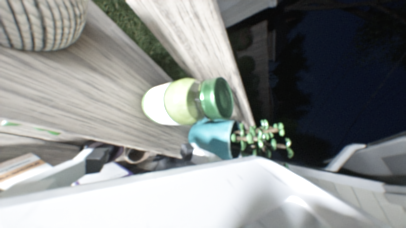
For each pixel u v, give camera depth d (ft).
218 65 0.433
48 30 0.199
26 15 0.166
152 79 0.547
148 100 0.440
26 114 0.253
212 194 0.164
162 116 0.423
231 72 0.449
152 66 0.553
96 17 0.375
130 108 0.448
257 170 0.244
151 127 0.523
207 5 0.273
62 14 0.184
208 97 0.309
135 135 0.457
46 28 0.194
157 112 0.422
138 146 0.465
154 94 0.426
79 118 0.324
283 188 0.201
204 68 0.464
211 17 0.294
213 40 0.348
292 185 0.211
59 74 0.298
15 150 0.927
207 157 0.302
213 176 0.203
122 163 1.592
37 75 0.269
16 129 0.937
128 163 1.639
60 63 0.301
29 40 0.210
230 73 0.455
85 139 1.286
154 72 0.560
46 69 0.281
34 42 0.220
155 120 0.489
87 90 0.343
